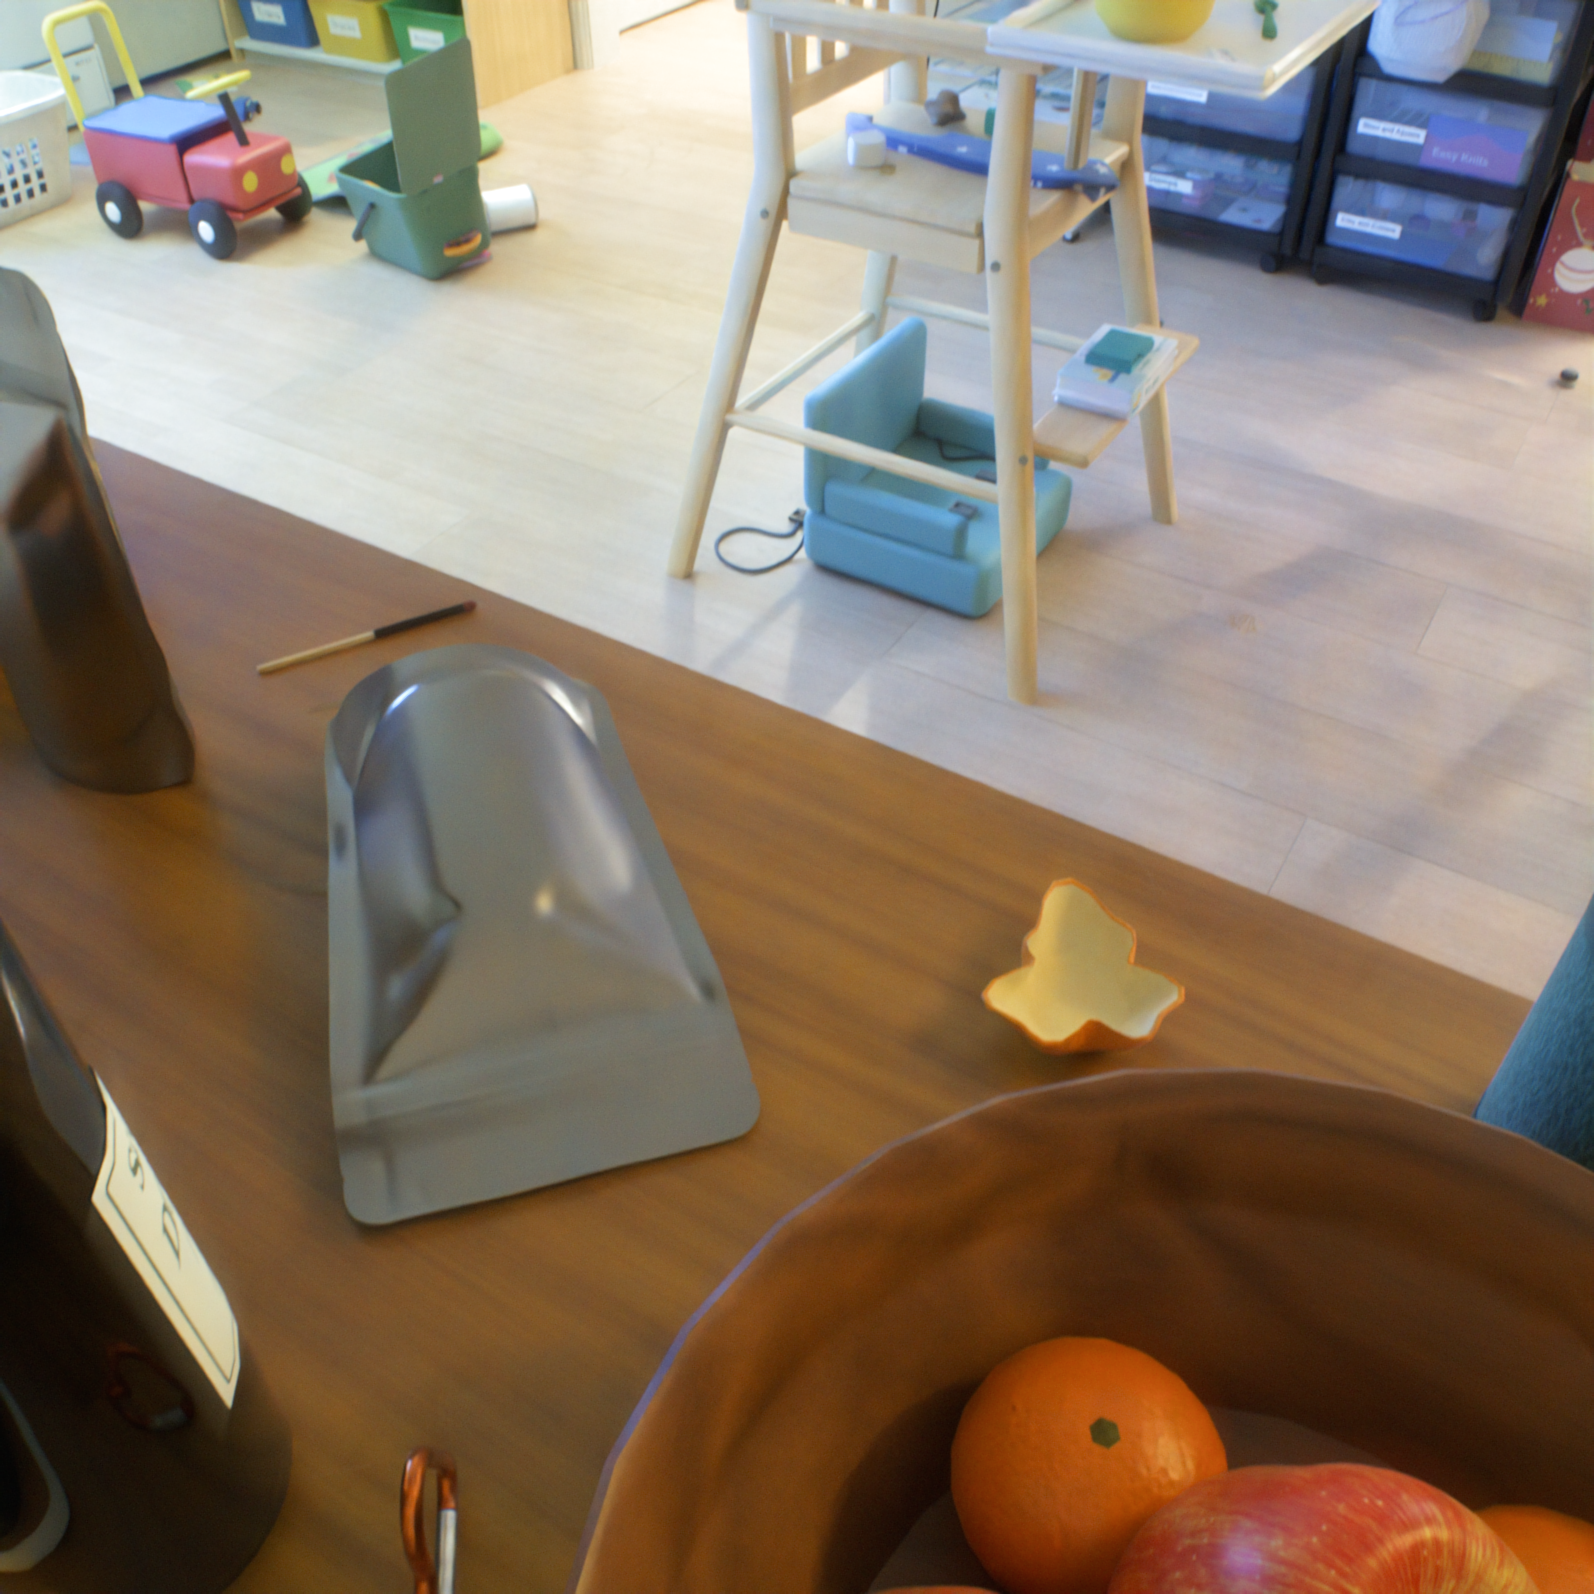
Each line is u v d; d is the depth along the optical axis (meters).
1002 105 1.460
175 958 0.469
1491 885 1.580
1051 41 1.364
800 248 2.900
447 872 0.448
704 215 3.039
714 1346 0.287
